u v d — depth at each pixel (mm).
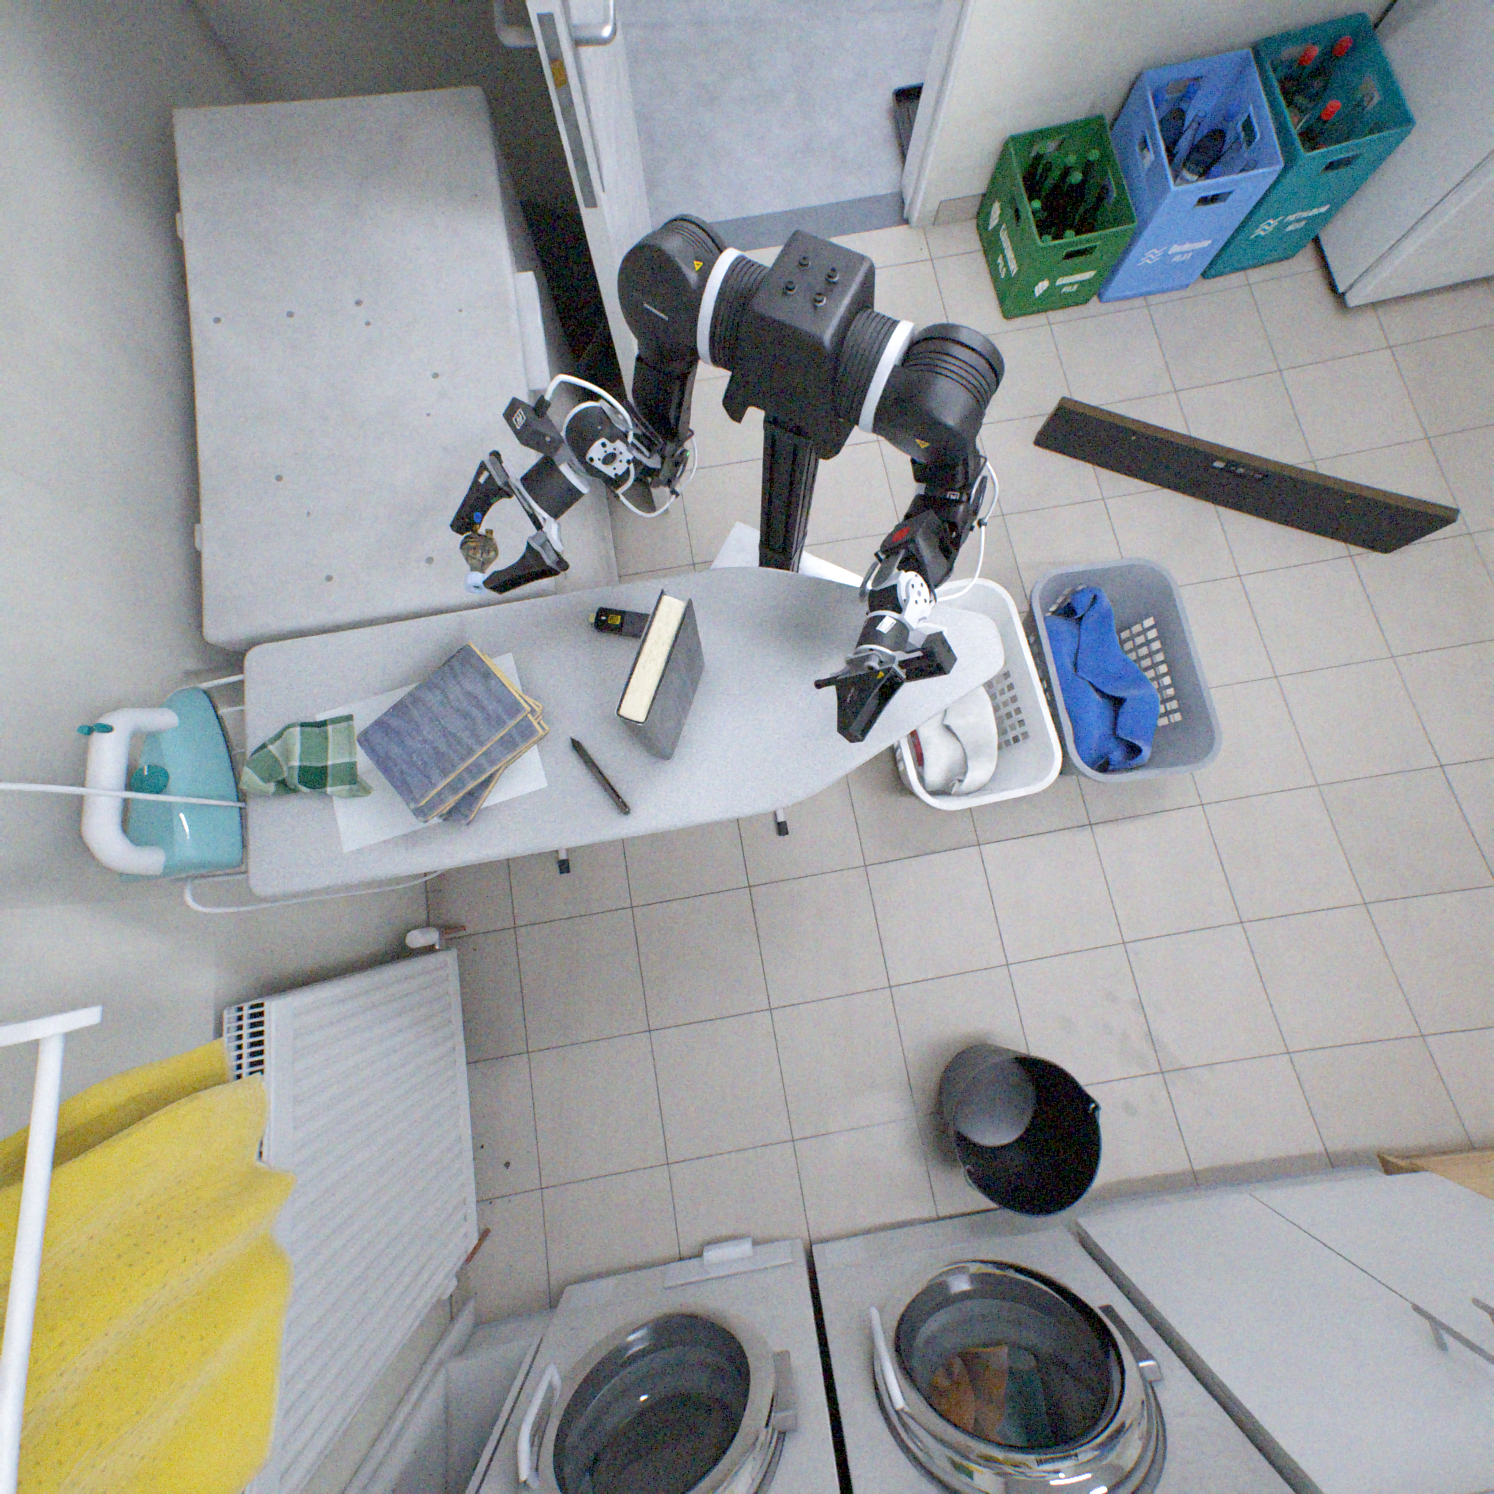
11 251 883
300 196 1061
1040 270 1857
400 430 976
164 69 1252
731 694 857
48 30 1021
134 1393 469
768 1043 1588
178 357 1112
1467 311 1988
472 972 1626
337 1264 982
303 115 1091
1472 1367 969
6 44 947
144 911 865
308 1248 932
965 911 1648
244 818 841
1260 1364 1001
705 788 832
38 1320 427
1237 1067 1570
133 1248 486
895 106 2138
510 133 1657
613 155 1180
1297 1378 975
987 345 559
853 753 839
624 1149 1542
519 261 1145
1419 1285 1113
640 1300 1370
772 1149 1539
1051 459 1911
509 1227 1510
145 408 1023
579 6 947
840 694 688
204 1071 597
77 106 1041
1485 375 1945
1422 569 1827
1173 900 1650
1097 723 1615
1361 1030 1587
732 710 852
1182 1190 1511
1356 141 1717
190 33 1353
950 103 1771
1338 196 1863
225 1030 917
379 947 1363
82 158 1026
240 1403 545
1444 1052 1578
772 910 1653
